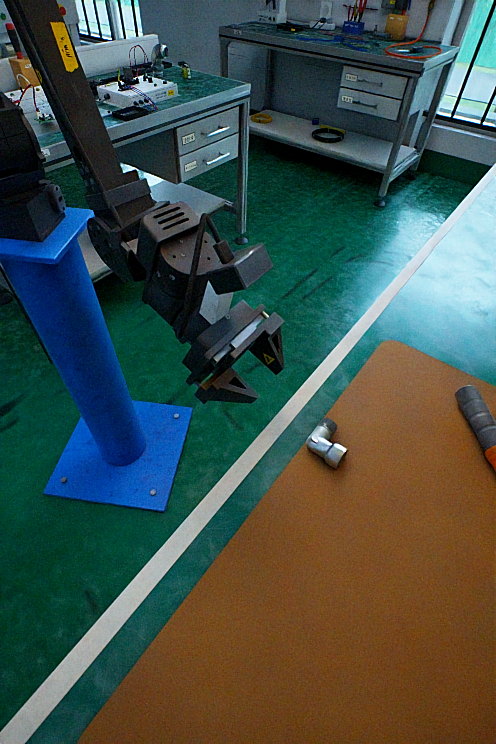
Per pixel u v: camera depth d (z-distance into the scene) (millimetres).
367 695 299
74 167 2815
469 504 402
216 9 3050
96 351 892
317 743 281
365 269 2079
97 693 298
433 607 340
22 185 621
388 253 2191
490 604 343
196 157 1630
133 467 1268
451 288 655
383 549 370
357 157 2590
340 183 2780
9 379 1509
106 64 1670
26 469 1266
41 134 1174
